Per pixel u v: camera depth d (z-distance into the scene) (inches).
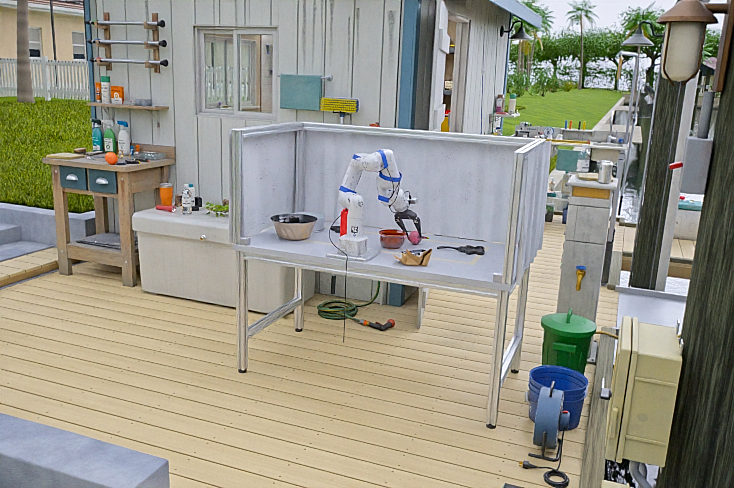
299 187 156.48
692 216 275.31
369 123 171.02
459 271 121.64
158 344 153.52
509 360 131.20
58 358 144.21
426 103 185.18
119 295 184.57
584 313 151.89
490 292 117.56
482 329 170.81
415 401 131.85
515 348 137.13
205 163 197.73
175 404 126.81
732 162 55.24
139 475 81.75
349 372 143.32
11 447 86.38
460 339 163.75
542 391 114.25
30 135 410.62
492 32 254.57
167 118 199.12
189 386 134.13
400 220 136.79
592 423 122.61
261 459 110.19
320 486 103.71
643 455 60.31
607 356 152.77
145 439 114.62
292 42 179.66
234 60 188.09
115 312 171.97
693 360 60.10
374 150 149.90
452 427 122.69
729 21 54.17
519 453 115.11
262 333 162.36
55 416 120.79
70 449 86.47
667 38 56.50
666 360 57.81
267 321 147.31
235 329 164.13
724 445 59.24
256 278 172.06
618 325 177.60
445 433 120.54
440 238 145.55
